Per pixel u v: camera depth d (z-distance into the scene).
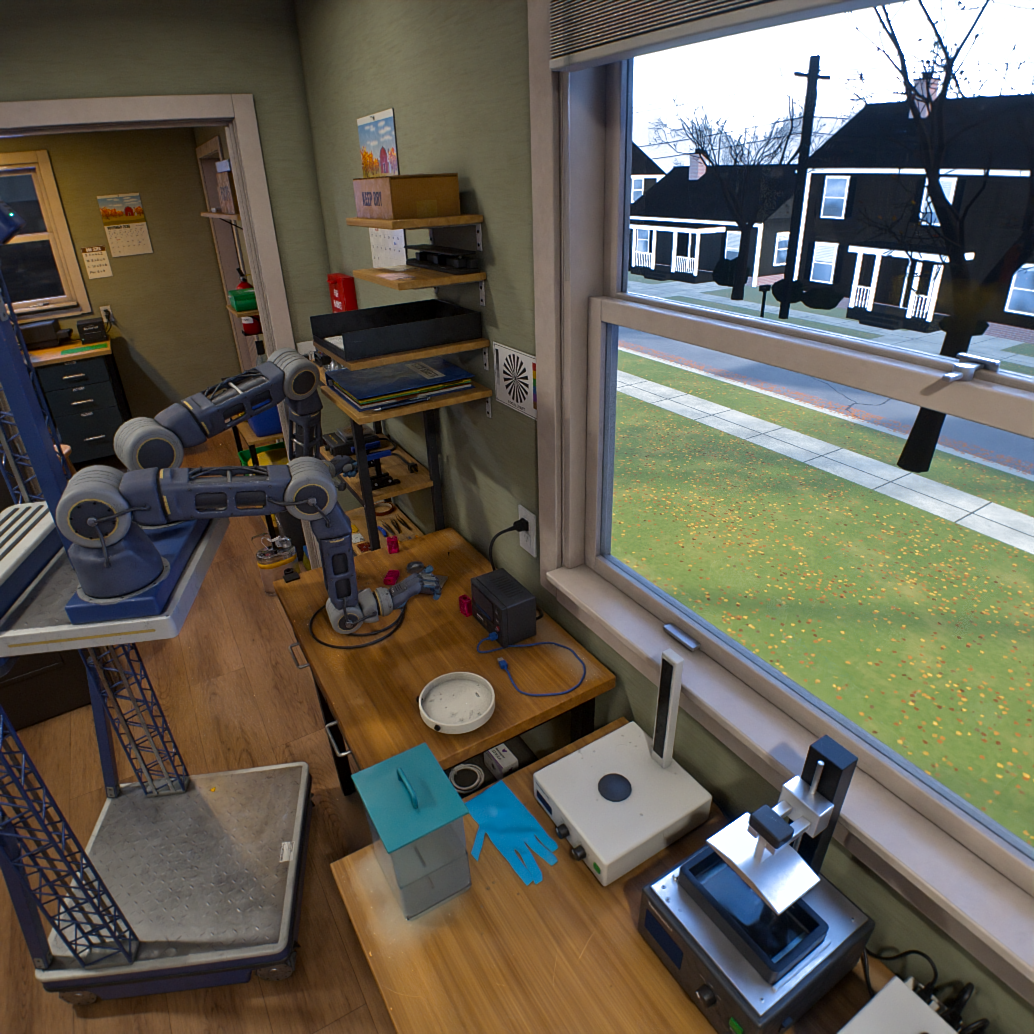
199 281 4.891
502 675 1.389
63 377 4.133
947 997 0.841
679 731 1.251
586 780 1.155
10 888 1.295
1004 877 0.772
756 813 0.796
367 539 2.216
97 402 4.330
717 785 1.189
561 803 1.114
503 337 1.434
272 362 1.476
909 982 0.856
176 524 1.345
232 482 1.142
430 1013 0.885
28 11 1.694
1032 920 0.720
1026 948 0.692
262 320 2.389
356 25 1.659
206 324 5.035
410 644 1.491
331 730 1.959
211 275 4.919
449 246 1.539
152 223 4.578
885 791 0.902
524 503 1.560
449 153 1.419
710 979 0.819
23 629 1.095
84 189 4.281
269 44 2.041
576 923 0.996
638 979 0.917
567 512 1.400
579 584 1.404
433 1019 0.878
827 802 0.803
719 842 0.843
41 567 1.278
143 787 1.870
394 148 1.647
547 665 1.412
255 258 2.294
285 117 2.152
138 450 1.268
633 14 0.821
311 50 1.999
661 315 1.049
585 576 1.431
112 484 1.072
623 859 1.031
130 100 1.897
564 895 1.039
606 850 1.030
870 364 0.764
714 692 1.098
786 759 0.964
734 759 1.126
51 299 4.458
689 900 0.894
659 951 0.925
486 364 1.529
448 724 1.210
